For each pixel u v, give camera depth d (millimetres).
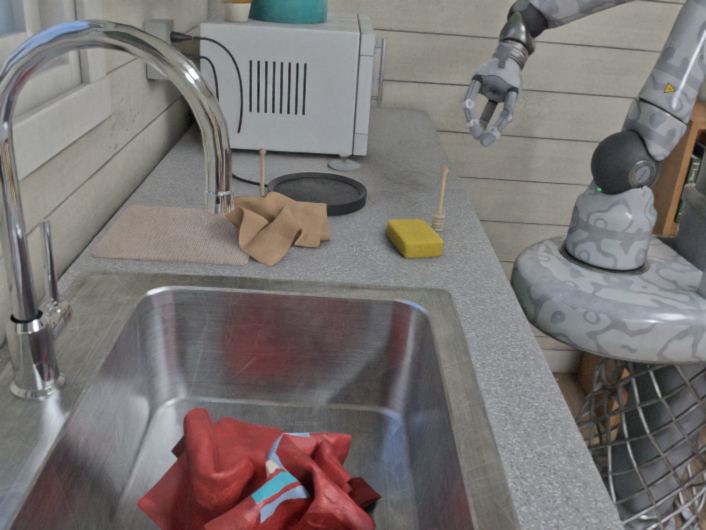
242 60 1356
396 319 897
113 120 1126
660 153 1048
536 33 1178
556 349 2344
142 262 941
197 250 978
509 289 938
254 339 908
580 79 1942
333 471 746
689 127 1687
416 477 805
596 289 1057
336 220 1132
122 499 760
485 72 1134
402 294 899
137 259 949
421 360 866
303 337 908
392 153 1525
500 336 820
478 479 589
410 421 892
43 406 639
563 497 577
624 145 1057
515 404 696
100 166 1077
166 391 920
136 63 1233
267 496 654
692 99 1032
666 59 1033
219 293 883
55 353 659
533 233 2154
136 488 779
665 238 1287
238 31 1332
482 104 1974
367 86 1381
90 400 678
